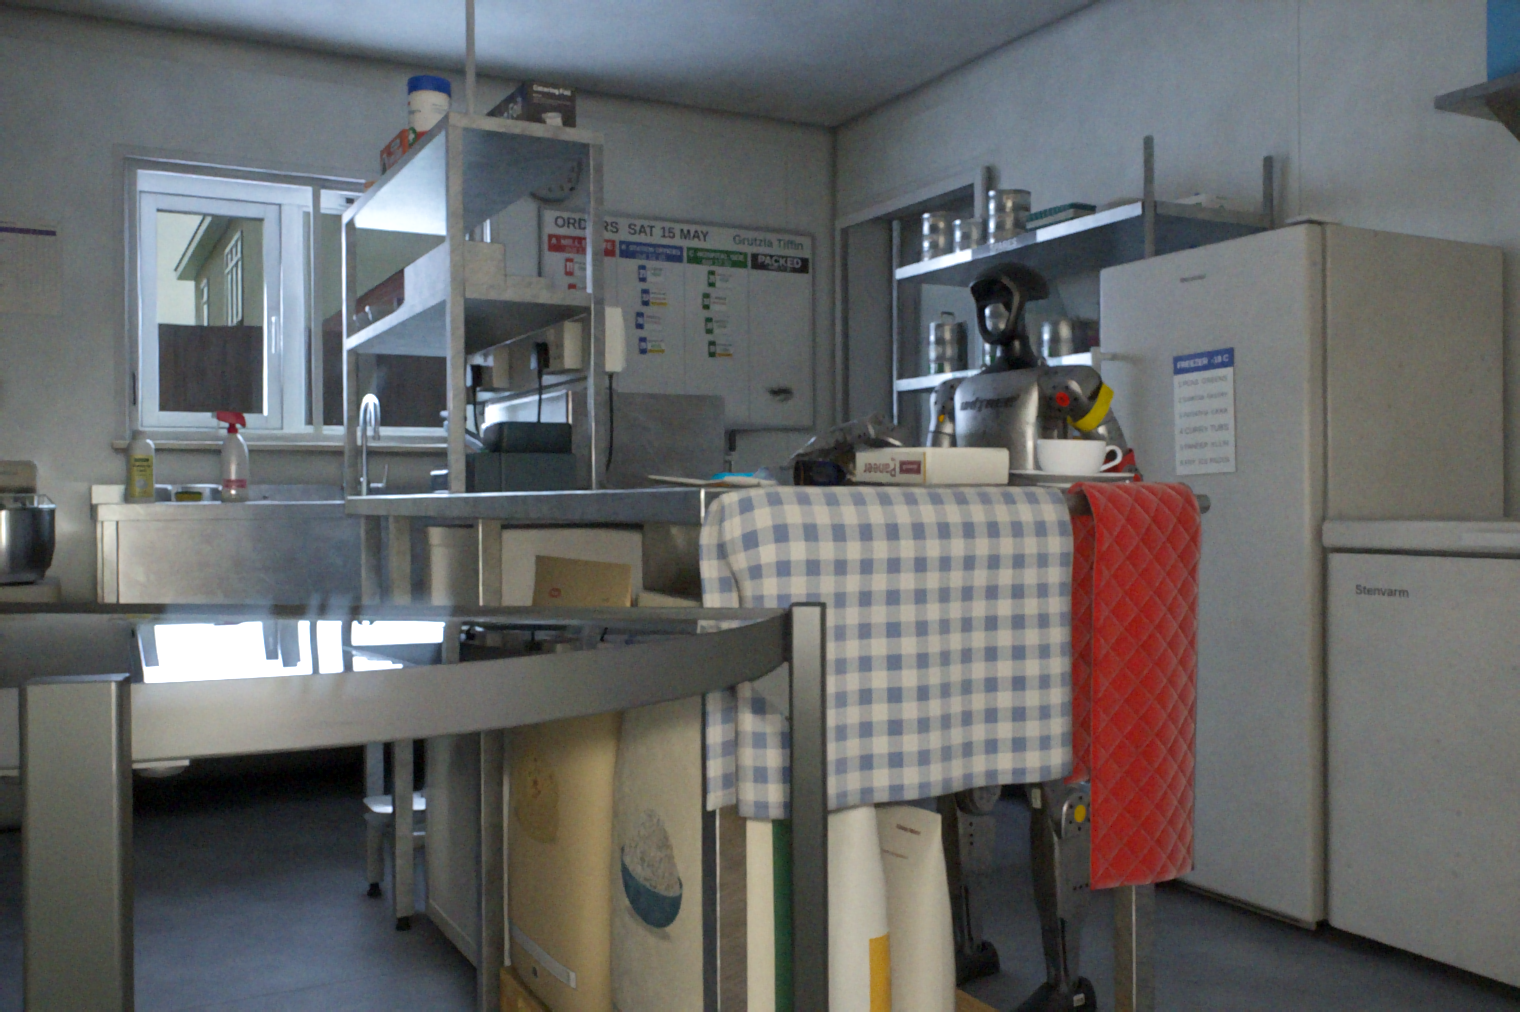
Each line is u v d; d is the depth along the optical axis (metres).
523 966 2.086
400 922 2.790
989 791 2.472
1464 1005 2.337
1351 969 2.519
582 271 4.982
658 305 5.131
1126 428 3.102
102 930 0.489
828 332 5.513
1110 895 2.999
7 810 3.654
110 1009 0.490
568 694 0.610
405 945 2.693
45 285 4.147
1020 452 2.311
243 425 3.914
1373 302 2.752
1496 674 2.338
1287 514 2.702
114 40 4.242
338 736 0.544
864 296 5.252
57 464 4.165
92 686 0.488
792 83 4.924
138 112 4.274
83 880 0.487
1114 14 4.072
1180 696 1.589
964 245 4.057
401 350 3.042
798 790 0.816
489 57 4.614
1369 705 2.563
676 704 1.670
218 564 3.803
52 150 4.158
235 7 4.133
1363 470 2.737
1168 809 1.574
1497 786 2.338
